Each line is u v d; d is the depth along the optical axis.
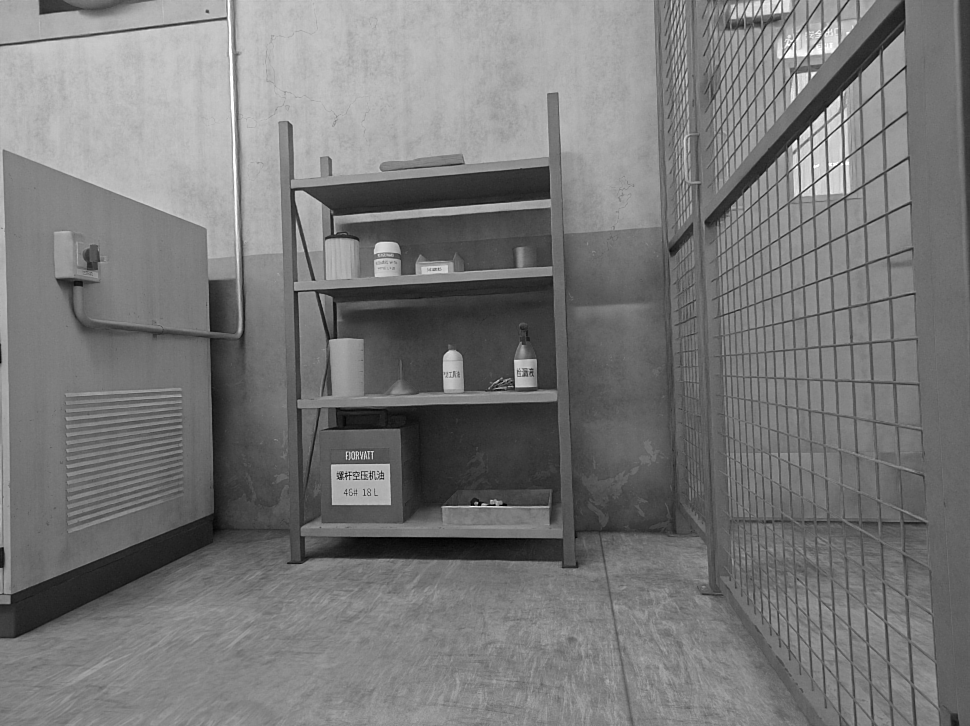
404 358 2.304
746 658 1.210
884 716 1.007
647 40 2.178
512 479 2.232
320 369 2.358
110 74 2.520
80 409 1.643
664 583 1.636
